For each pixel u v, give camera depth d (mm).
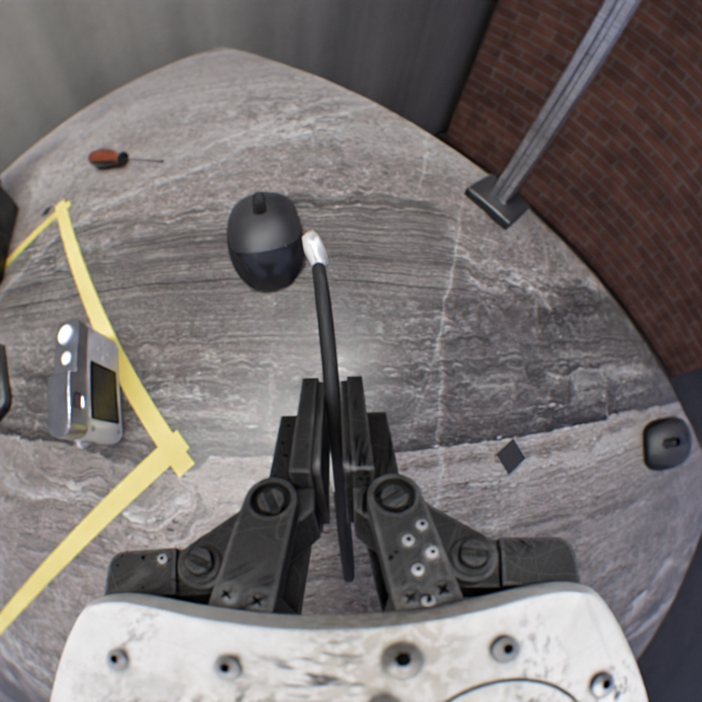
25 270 195
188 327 201
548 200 1414
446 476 189
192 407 184
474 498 186
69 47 204
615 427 217
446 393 208
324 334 91
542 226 285
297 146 277
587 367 232
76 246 211
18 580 101
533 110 1079
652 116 613
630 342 253
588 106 839
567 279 264
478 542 51
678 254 919
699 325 977
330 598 154
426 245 249
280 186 254
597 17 70
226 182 250
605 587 164
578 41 607
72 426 118
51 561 122
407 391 205
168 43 379
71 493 147
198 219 232
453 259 248
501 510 185
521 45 823
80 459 157
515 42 829
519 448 200
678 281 993
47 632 90
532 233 277
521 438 204
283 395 194
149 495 160
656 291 1152
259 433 185
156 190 241
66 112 329
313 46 654
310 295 220
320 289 95
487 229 267
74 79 280
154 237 222
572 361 232
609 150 920
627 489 198
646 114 632
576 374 228
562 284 260
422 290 233
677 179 706
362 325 217
